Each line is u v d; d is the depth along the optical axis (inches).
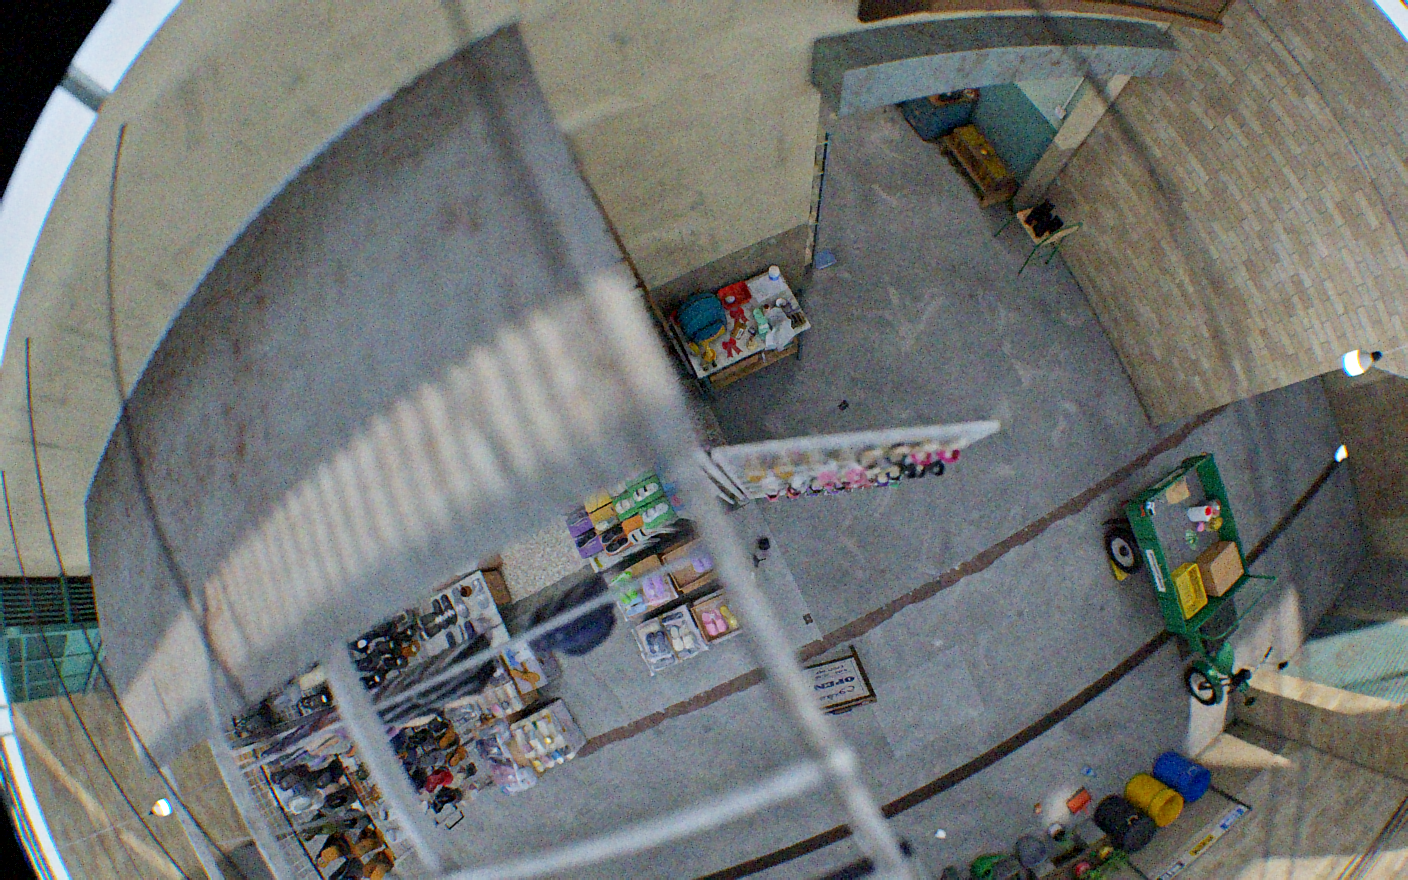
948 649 165.65
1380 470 145.55
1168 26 66.98
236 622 35.53
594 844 35.55
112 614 35.07
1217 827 117.94
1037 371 171.42
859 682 142.02
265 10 14.26
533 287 37.66
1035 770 162.63
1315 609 165.28
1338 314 70.37
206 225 31.87
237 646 35.71
